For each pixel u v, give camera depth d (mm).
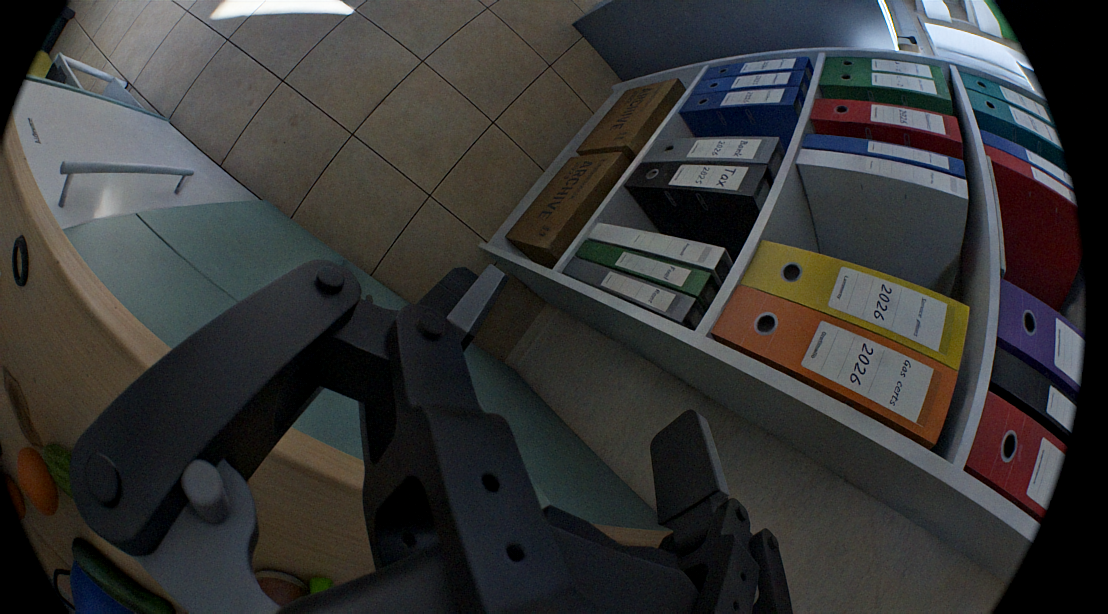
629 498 578
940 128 183
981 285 138
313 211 843
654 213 736
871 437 187
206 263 256
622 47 956
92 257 93
